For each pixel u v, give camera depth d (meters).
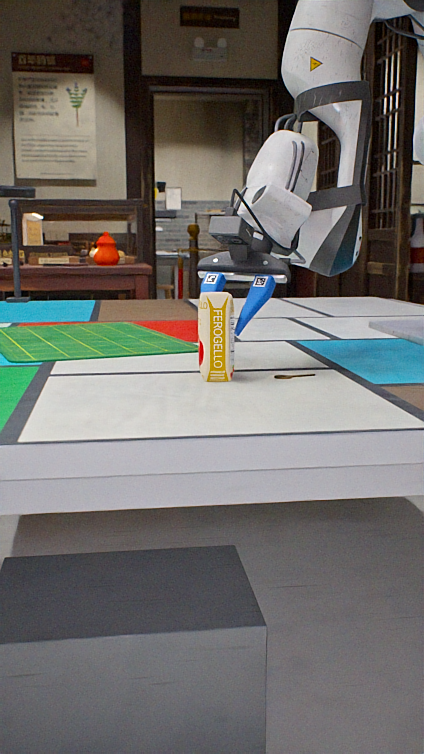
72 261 3.083
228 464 0.649
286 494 0.672
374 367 1.001
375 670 1.175
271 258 0.934
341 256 1.053
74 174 5.697
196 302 2.080
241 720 0.930
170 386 0.872
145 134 5.737
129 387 0.867
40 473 0.629
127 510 1.878
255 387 0.865
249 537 1.705
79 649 0.884
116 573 1.056
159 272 8.531
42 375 0.946
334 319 1.619
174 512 1.863
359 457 0.664
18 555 1.609
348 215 1.047
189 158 10.919
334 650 1.233
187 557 1.109
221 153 10.975
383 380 0.907
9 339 1.272
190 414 0.730
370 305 1.972
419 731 1.029
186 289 10.393
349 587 1.457
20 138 5.593
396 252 3.756
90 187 5.759
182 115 10.797
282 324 1.523
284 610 1.367
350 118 1.033
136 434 0.655
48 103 5.579
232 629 0.906
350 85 1.025
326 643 1.255
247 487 0.666
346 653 1.224
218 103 10.843
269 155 0.999
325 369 0.986
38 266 2.911
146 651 0.896
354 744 1.002
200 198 11.045
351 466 0.666
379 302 2.068
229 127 10.926
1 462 0.623
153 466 0.641
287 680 1.149
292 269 6.113
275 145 1.008
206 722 0.924
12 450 0.622
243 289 10.419
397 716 1.061
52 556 1.113
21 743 0.896
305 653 1.224
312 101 1.031
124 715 0.907
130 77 5.657
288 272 0.929
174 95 9.567
